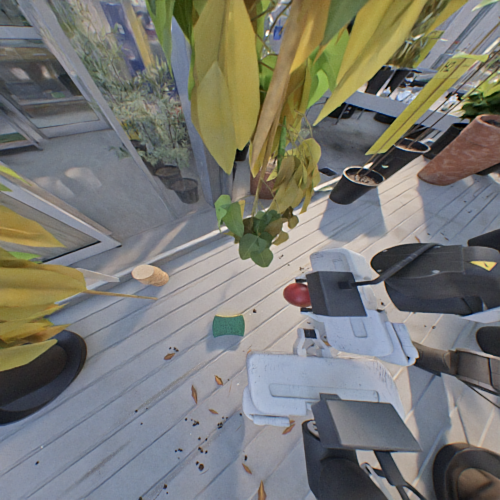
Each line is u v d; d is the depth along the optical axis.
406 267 0.143
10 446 0.308
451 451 0.320
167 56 0.104
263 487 0.294
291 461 0.315
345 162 2.384
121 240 1.425
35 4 0.444
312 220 0.687
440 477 0.301
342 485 0.131
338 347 0.215
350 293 0.175
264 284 0.516
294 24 0.072
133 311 0.452
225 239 0.608
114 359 0.390
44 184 1.791
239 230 0.243
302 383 0.204
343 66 0.089
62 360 0.372
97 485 0.290
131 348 0.404
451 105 1.606
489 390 0.286
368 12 0.072
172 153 1.073
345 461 0.152
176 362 0.393
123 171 1.997
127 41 1.316
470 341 0.451
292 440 0.330
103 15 1.220
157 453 0.312
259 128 0.103
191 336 0.425
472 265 0.114
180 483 0.294
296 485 0.299
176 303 0.470
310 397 0.197
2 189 0.095
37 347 0.131
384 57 0.083
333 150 2.580
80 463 0.301
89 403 0.346
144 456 0.309
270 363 0.216
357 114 3.610
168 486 0.291
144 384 0.367
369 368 0.217
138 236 1.458
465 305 0.143
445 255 0.130
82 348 0.383
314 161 0.190
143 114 0.936
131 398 0.354
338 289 0.175
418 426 0.350
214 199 1.701
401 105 1.635
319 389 0.202
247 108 0.105
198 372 0.385
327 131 2.995
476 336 0.457
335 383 0.205
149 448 0.315
